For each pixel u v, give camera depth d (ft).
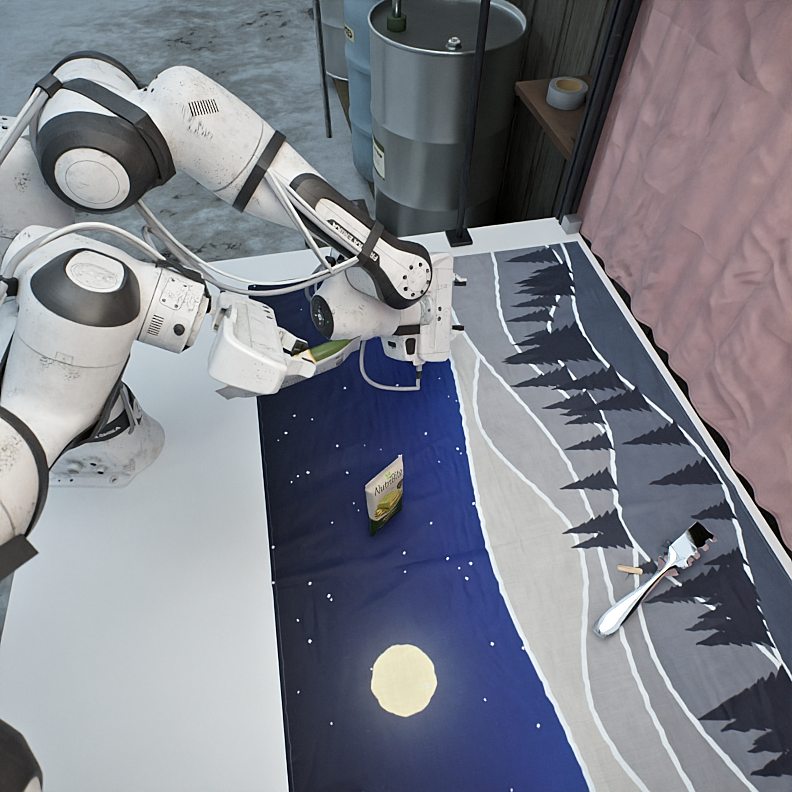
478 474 3.427
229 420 3.650
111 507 3.273
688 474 3.443
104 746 2.563
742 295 3.233
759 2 2.805
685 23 3.293
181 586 3.002
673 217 3.656
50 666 2.761
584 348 4.057
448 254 3.240
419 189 7.381
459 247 4.732
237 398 3.757
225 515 3.250
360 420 3.657
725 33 3.032
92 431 1.824
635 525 3.238
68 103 1.834
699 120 3.342
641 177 3.919
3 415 1.092
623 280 4.416
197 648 2.818
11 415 1.117
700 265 3.496
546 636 2.867
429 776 2.506
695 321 3.622
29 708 2.651
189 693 2.696
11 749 0.875
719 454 3.535
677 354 3.858
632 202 4.057
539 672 2.766
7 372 1.670
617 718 2.650
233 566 3.071
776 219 2.890
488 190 7.665
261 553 3.116
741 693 2.720
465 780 2.498
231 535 3.178
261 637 2.852
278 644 2.831
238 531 3.192
